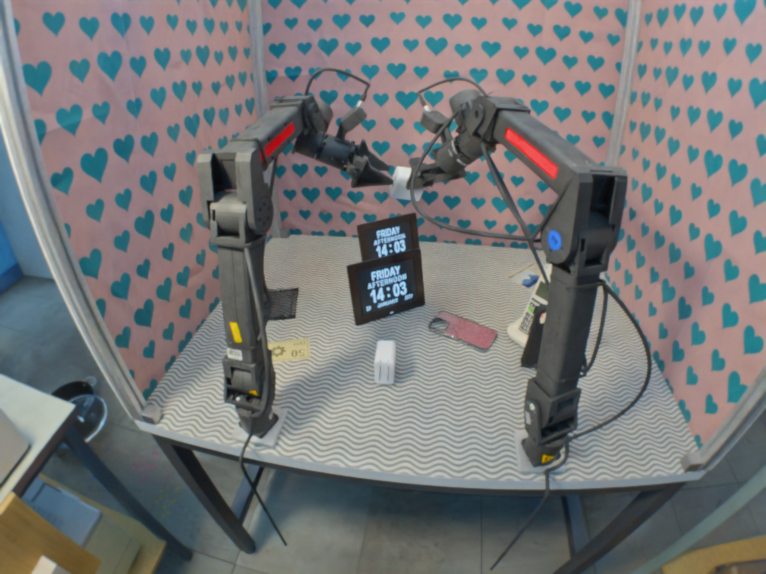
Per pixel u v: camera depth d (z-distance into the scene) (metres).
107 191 0.538
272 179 0.630
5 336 1.906
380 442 0.615
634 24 0.759
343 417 0.661
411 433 0.631
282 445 0.606
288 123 0.564
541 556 1.025
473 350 0.807
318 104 0.705
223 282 0.521
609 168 0.387
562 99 0.935
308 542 1.104
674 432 0.578
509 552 1.052
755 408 0.407
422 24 0.888
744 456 1.188
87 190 0.493
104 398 1.575
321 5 0.887
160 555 0.852
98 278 0.537
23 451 0.483
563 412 0.506
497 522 1.151
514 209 0.488
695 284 0.618
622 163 0.945
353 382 0.734
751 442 1.238
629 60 0.811
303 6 0.892
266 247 1.223
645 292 0.817
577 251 0.407
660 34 0.669
